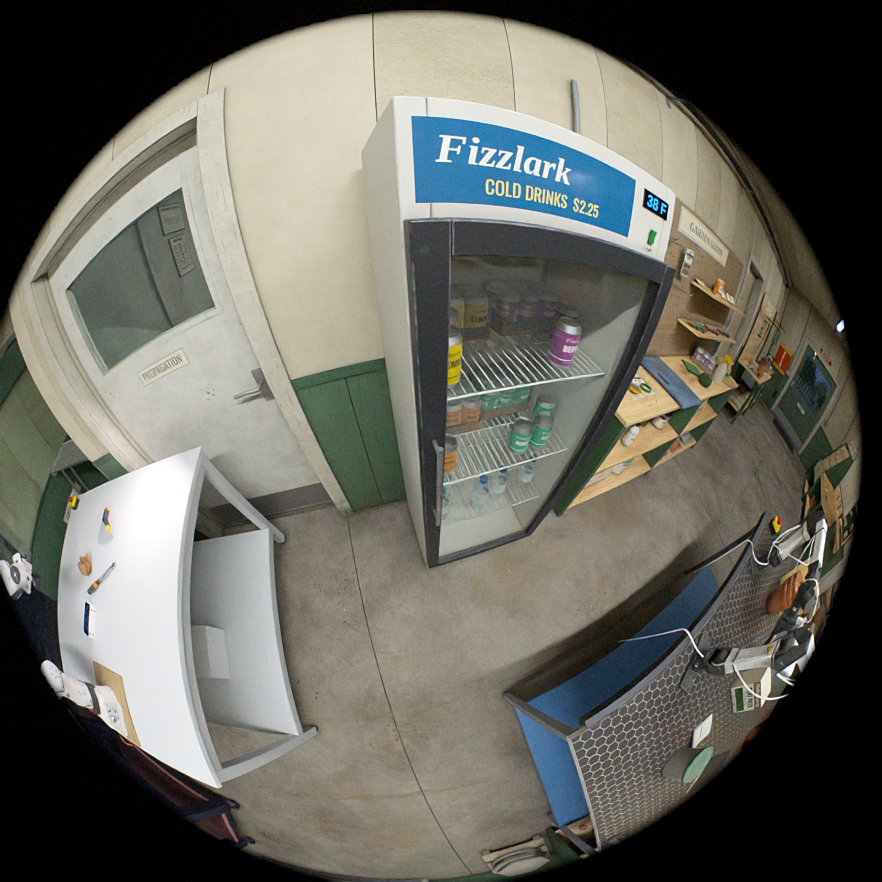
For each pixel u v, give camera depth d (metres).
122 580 0.494
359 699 0.988
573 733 0.347
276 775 0.554
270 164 0.344
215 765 0.200
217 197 0.346
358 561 1.494
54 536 0.567
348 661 1.125
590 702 0.724
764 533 0.502
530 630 1.194
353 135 0.347
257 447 1.215
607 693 0.730
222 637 0.930
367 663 1.123
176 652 0.403
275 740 0.741
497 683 1.025
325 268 0.644
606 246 0.281
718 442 1.906
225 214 0.398
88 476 1.189
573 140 0.161
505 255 0.286
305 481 1.517
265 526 1.352
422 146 0.179
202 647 0.779
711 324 1.127
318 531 1.613
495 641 1.177
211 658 0.767
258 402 1.033
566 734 0.367
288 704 0.781
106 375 0.584
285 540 1.565
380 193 0.312
